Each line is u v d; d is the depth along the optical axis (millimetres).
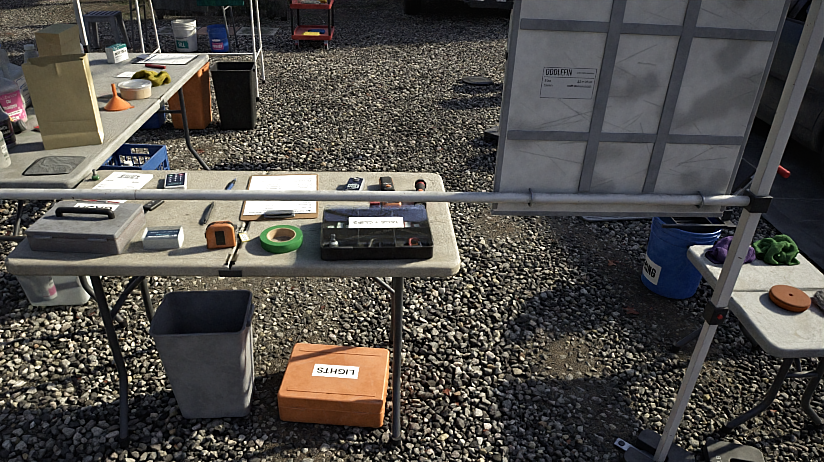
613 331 2518
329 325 2477
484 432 2009
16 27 7651
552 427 2038
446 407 2096
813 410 2002
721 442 1942
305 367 2074
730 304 1946
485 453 1929
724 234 3304
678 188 1393
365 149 4225
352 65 6274
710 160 1359
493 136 4349
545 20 1177
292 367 2071
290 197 1324
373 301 2643
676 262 2624
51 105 2062
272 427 1991
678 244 2580
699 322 2589
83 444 1890
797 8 4123
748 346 2447
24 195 1286
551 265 2954
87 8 8950
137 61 3255
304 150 4151
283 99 5166
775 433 2030
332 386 1998
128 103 2578
